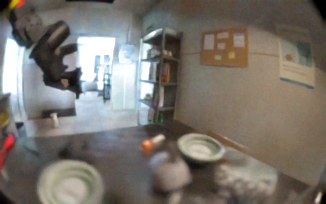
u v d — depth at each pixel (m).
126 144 0.242
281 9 0.361
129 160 0.193
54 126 1.699
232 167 0.178
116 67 2.818
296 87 0.499
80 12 1.779
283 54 0.557
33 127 1.448
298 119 0.492
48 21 1.335
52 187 0.080
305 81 0.399
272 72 0.702
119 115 2.908
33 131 1.329
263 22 0.625
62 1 1.156
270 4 0.445
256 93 0.878
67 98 2.241
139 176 0.159
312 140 0.313
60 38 0.171
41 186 0.064
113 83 2.890
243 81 0.985
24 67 1.303
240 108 1.042
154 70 1.908
